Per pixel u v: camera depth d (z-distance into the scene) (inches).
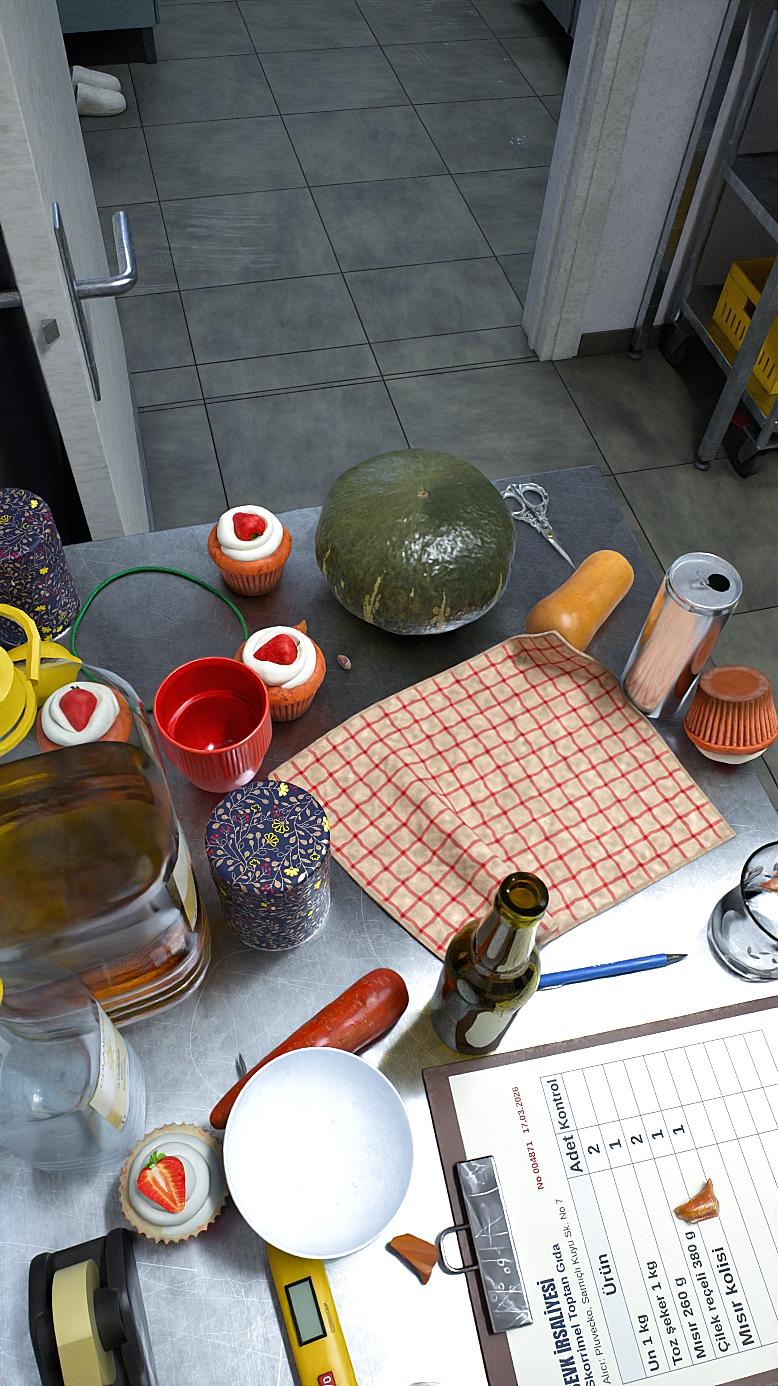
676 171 85.02
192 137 120.23
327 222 111.13
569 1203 24.88
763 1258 24.36
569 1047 27.09
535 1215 24.69
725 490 90.22
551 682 33.81
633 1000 28.02
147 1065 26.38
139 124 121.46
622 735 32.78
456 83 131.42
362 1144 24.93
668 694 31.81
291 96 127.17
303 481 88.10
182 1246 24.04
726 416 86.11
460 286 105.55
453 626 33.31
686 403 96.75
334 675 33.72
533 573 36.71
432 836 30.00
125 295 101.90
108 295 37.41
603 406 95.83
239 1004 27.41
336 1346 22.52
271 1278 23.75
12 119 29.71
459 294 104.75
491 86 131.46
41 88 38.84
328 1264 23.98
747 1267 24.23
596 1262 24.16
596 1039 27.24
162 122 121.97
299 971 28.02
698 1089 26.59
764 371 86.01
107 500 43.62
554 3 132.13
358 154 119.77
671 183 85.90
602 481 39.61
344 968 28.13
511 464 90.65
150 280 103.53
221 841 25.23
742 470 90.52
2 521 30.90
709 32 75.38
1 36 27.77
